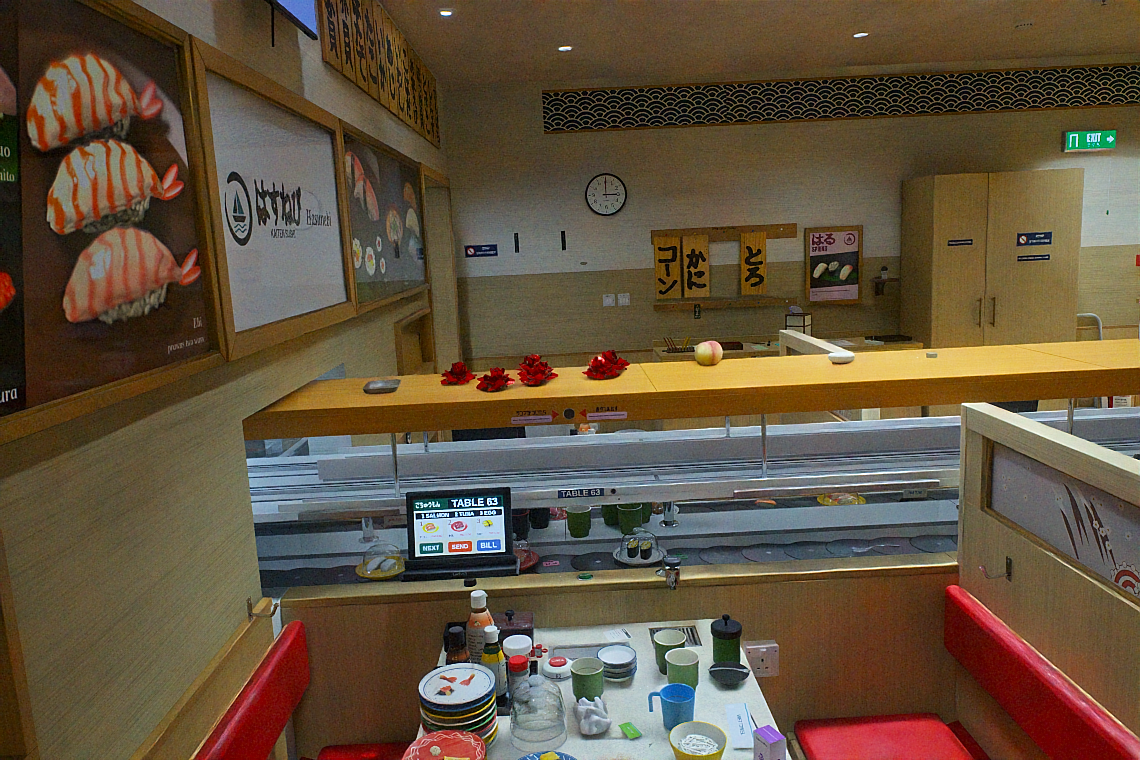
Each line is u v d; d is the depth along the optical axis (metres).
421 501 2.001
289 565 2.377
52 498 1.210
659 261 5.978
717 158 5.904
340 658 2.141
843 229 5.966
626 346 6.109
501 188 5.909
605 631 2.101
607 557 2.328
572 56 5.082
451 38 4.498
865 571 2.129
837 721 2.143
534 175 5.899
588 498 2.146
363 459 2.422
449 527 1.998
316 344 2.542
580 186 5.917
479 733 1.585
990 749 2.023
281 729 1.888
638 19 4.294
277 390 2.177
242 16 2.062
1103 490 1.560
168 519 1.554
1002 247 5.498
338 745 2.145
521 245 5.976
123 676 1.374
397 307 3.828
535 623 2.135
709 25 4.489
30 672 1.142
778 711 2.188
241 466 1.913
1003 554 1.915
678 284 6.007
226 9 1.961
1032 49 5.546
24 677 1.084
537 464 2.434
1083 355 2.393
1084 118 5.906
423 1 3.798
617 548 2.335
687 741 1.566
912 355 2.544
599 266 6.011
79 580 1.265
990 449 1.982
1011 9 4.461
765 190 5.946
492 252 5.977
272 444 3.212
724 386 2.182
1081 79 5.854
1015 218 5.468
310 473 2.503
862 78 5.826
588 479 2.299
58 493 1.224
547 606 2.129
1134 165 5.966
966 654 2.004
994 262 5.513
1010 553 1.884
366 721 2.171
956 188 5.430
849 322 6.111
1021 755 1.881
